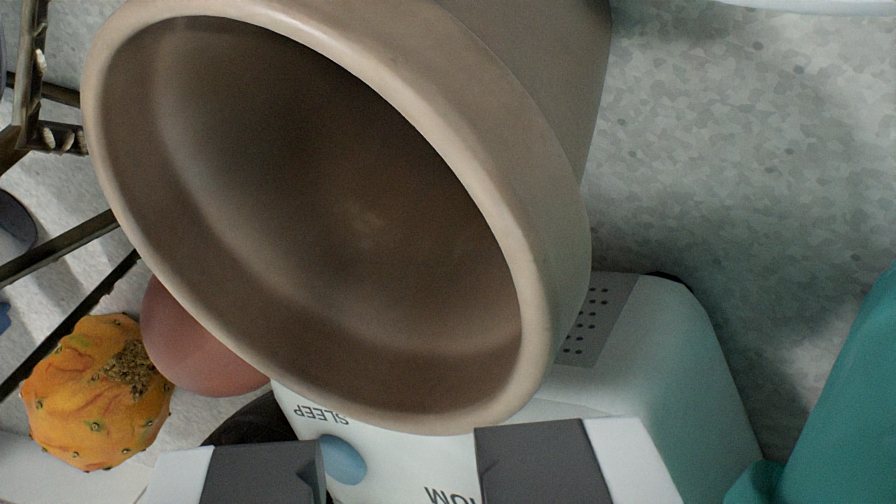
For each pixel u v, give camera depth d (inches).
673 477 10.69
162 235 10.32
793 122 10.24
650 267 12.26
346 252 10.78
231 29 9.90
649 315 11.24
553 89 8.54
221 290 10.48
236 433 16.92
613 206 12.03
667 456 10.61
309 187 11.03
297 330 10.42
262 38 10.46
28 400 19.24
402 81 7.11
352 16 7.34
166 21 9.00
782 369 12.08
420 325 10.07
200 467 3.77
